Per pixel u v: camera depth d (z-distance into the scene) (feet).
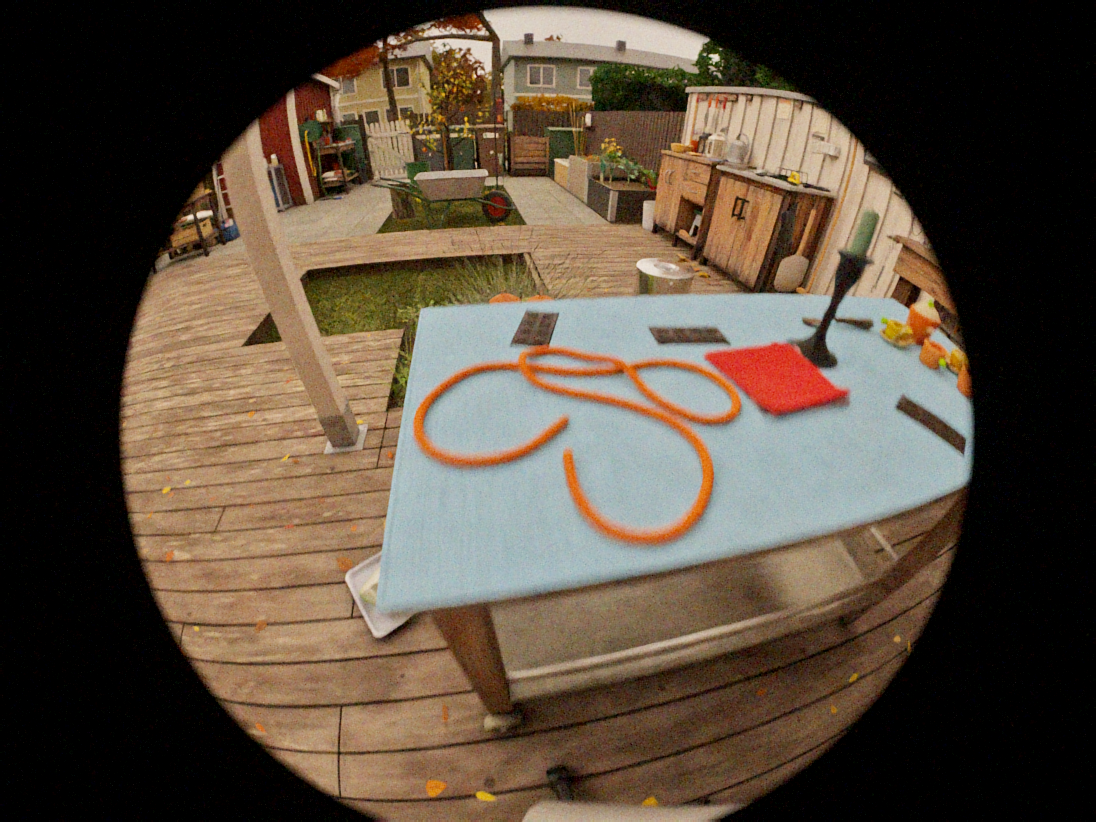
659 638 2.687
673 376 1.770
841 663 3.096
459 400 1.597
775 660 3.178
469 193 13.563
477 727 2.803
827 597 2.633
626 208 14.972
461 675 3.104
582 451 1.385
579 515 1.175
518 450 1.331
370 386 6.208
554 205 17.475
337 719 2.756
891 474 1.318
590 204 17.330
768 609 2.832
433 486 1.248
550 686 2.439
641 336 2.057
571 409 1.568
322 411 4.679
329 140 19.865
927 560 2.469
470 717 2.857
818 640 3.287
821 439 1.462
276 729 2.602
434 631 3.378
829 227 8.045
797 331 2.193
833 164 7.344
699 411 1.577
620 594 2.944
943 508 4.420
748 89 9.082
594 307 2.325
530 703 2.955
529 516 1.168
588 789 2.483
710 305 2.411
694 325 2.180
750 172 8.807
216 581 3.556
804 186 7.404
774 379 1.729
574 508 1.194
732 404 1.586
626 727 2.821
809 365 1.805
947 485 1.268
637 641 2.672
